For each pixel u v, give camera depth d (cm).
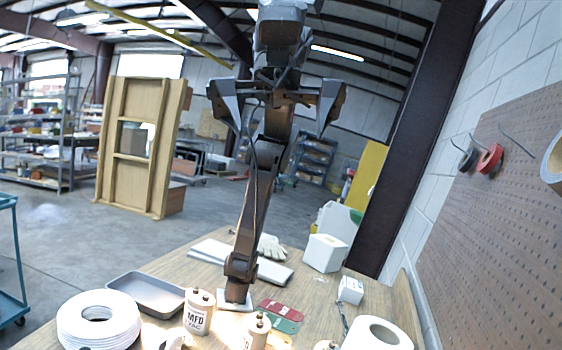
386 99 927.2
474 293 54.3
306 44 33.2
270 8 22.0
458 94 123.8
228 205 518.0
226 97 28.8
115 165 353.5
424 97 143.8
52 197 365.7
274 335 75.9
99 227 315.1
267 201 63.1
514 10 55.3
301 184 1036.0
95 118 944.0
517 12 53.0
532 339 33.1
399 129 159.0
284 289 97.7
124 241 300.8
